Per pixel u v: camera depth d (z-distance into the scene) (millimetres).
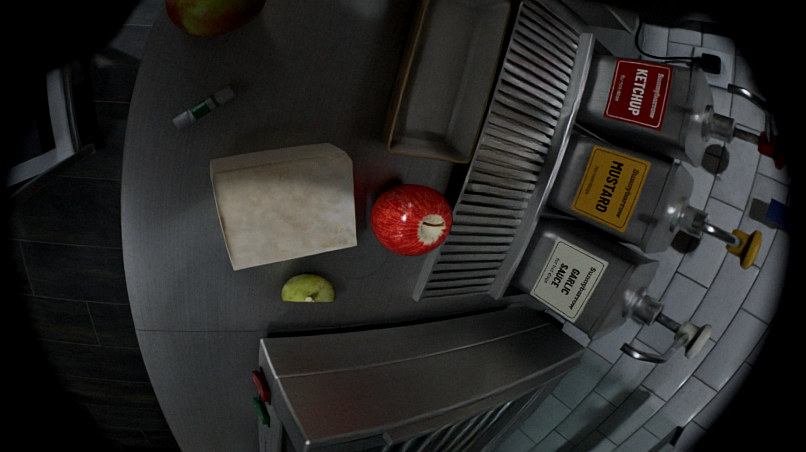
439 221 319
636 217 338
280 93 259
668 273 456
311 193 266
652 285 479
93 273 977
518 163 407
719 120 269
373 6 256
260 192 246
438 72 313
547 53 353
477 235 431
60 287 899
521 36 337
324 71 267
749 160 326
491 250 454
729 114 352
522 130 386
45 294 859
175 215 258
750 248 232
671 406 382
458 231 407
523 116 378
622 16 342
